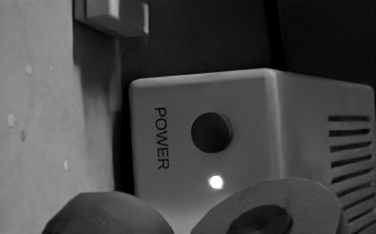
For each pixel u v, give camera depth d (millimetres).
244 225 90
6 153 300
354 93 487
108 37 375
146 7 373
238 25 530
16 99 308
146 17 372
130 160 386
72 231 107
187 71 452
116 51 381
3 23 304
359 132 508
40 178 319
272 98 352
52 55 332
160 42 424
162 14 428
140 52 402
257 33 563
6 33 305
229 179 356
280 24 611
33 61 320
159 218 113
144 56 406
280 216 89
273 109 352
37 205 316
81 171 346
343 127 457
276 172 351
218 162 358
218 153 358
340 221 86
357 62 633
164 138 365
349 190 475
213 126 354
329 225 86
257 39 562
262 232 88
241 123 355
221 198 358
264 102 352
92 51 361
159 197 366
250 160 354
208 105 359
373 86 630
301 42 646
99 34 367
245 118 354
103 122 366
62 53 339
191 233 93
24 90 313
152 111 367
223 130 353
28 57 317
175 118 364
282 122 358
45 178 322
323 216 87
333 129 437
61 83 337
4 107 301
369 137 518
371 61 630
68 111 340
